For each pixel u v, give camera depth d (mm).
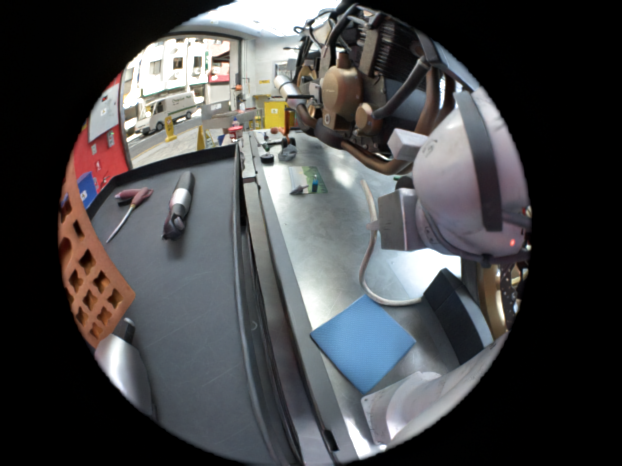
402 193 176
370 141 503
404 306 380
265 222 609
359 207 670
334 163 975
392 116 401
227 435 88
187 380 127
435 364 259
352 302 398
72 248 91
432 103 281
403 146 166
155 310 181
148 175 484
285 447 195
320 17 428
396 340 319
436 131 91
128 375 77
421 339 313
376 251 512
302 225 592
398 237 187
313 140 1316
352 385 262
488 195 52
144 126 6987
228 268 237
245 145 1232
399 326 343
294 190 718
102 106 863
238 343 166
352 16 278
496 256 88
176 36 1285
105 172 1433
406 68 323
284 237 552
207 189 390
